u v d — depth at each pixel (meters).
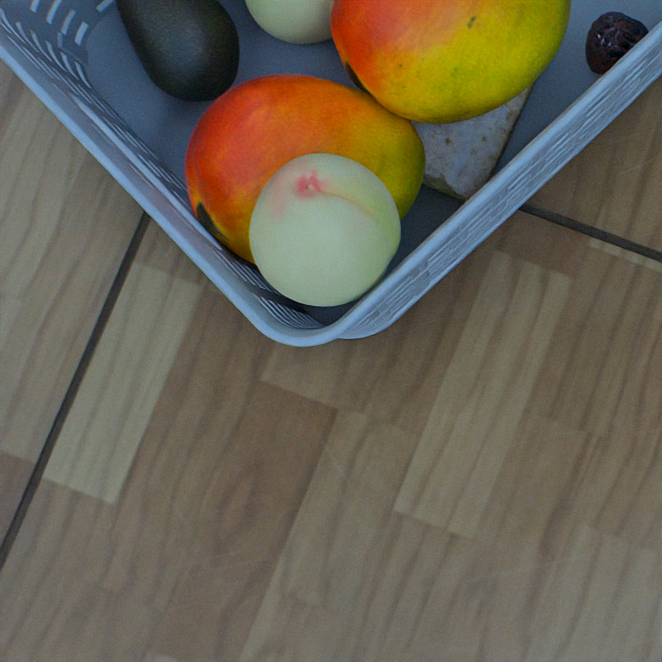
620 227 1.010
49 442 0.991
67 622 0.973
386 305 0.906
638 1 1.025
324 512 0.983
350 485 0.985
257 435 0.990
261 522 0.982
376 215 0.813
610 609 0.975
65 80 0.924
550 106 1.014
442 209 1.004
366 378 0.995
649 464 0.988
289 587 0.976
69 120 0.833
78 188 1.012
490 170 0.989
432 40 0.869
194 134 0.891
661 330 1.000
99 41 1.020
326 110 0.880
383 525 0.982
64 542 0.980
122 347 0.998
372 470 0.987
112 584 0.976
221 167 0.865
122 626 0.973
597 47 0.986
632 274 1.005
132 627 0.973
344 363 0.997
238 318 1.000
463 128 0.978
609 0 1.025
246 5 1.023
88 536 0.980
